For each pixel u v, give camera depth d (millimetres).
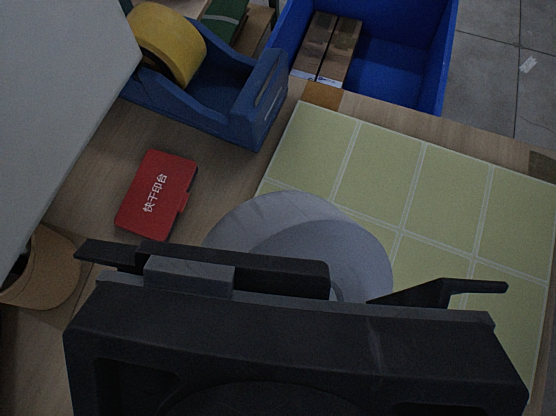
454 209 378
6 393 353
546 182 373
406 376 72
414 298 121
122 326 85
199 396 78
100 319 86
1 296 317
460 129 428
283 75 437
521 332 309
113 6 285
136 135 492
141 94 473
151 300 94
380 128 440
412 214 384
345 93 478
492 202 374
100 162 480
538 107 1236
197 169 448
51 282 359
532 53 1349
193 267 101
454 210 378
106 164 477
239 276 102
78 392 88
